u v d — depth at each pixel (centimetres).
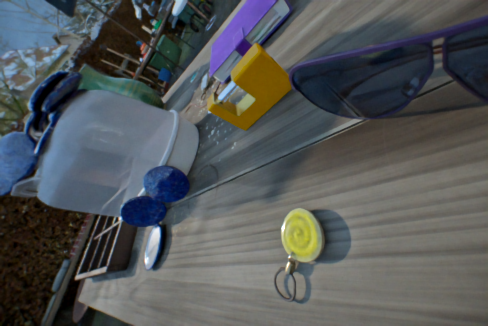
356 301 9.0
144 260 25.5
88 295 39.4
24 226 274.8
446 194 8.2
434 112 9.6
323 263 10.6
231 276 14.8
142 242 29.7
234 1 333.7
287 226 12.1
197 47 408.1
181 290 18.5
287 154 15.8
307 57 18.1
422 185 8.9
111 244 36.0
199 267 17.9
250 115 19.2
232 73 16.5
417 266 8.0
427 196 8.6
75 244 265.9
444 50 5.5
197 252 19.0
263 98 18.0
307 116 15.4
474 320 6.6
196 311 16.1
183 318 16.9
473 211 7.5
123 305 26.2
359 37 14.7
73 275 275.4
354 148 11.7
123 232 31.7
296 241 11.3
